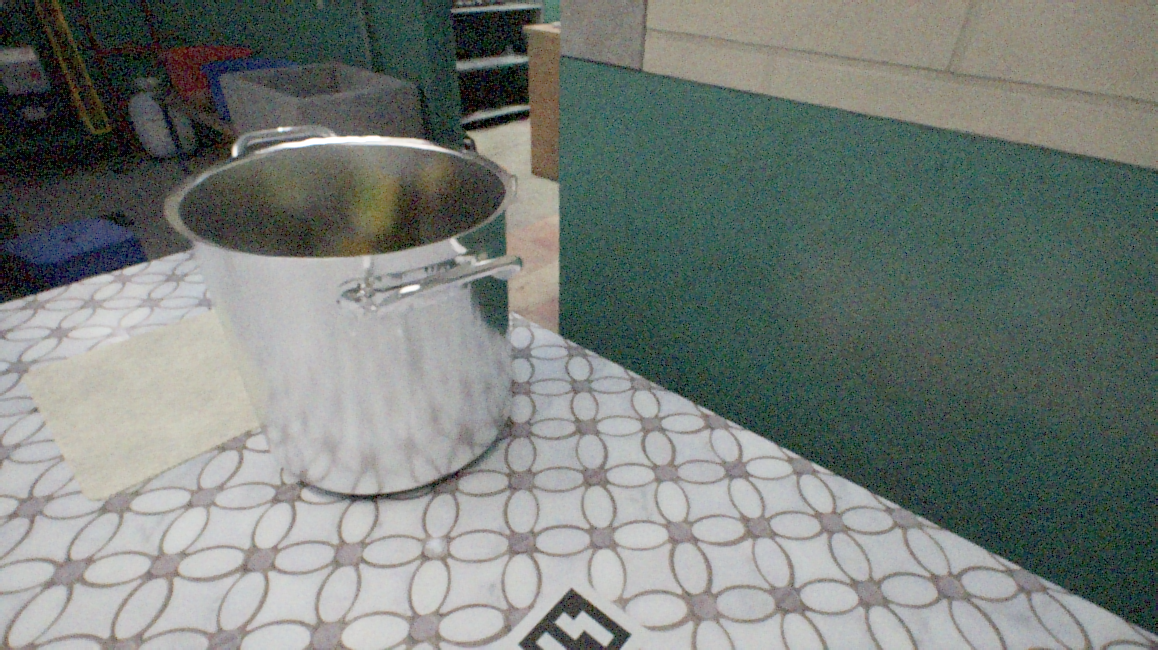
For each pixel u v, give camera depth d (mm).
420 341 513
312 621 506
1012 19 551
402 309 485
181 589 525
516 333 886
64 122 3426
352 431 544
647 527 603
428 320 506
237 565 547
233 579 535
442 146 659
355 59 2663
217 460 652
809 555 583
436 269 485
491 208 646
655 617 523
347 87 2718
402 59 2454
